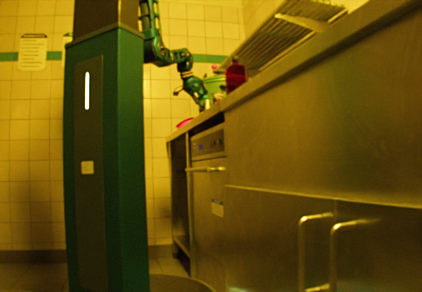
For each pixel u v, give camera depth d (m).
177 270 1.984
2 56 2.171
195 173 1.620
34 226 2.131
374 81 0.444
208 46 2.523
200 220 1.535
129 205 0.800
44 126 2.205
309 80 0.618
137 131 0.848
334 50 0.526
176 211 2.279
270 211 0.750
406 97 0.385
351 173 0.502
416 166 0.371
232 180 1.068
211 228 1.354
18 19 2.216
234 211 0.990
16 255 2.076
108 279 0.785
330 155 0.559
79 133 0.860
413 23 0.361
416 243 0.344
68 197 0.878
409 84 0.379
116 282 0.770
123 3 0.846
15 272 1.870
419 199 0.365
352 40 0.477
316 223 0.565
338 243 0.500
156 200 2.335
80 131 0.858
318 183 0.596
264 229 0.781
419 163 0.366
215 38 2.542
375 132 0.447
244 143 0.962
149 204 2.322
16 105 2.171
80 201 0.847
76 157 0.862
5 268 1.939
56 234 2.160
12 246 2.085
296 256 0.630
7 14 2.199
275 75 0.714
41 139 2.195
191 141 1.691
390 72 0.411
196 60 2.491
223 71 2.398
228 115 1.096
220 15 2.571
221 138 1.203
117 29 0.809
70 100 0.893
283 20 1.507
